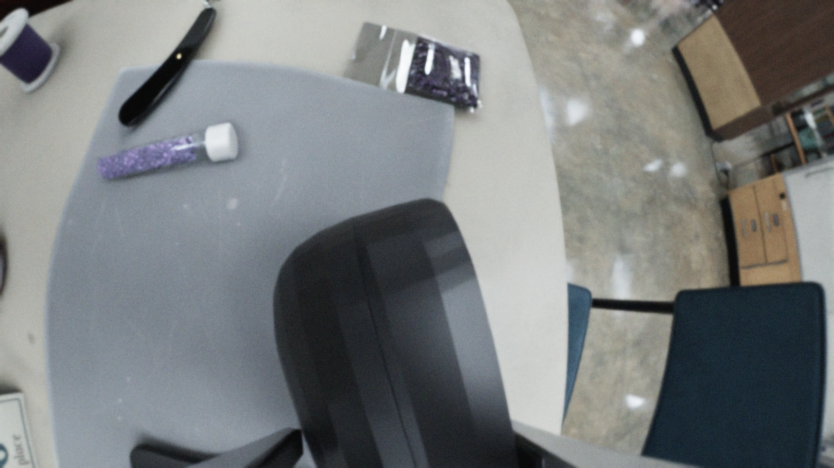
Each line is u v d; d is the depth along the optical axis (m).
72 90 0.128
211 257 0.119
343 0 0.164
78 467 0.078
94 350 0.099
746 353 0.153
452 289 0.051
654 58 1.405
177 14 0.149
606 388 0.853
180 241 0.118
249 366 0.110
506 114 0.157
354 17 0.161
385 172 0.137
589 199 1.020
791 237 0.670
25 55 0.102
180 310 0.111
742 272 0.978
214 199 0.124
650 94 1.277
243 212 0.125
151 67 0.135
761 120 0.952
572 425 0.807
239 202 0.126
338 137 0.138
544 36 1.211
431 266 0.052
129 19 0.145
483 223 0.140
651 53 1.413
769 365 0.123
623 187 1.066
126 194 0.118
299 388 0.057
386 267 0.052
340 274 0.053
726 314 0.194
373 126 0.142
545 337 0.131
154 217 0.118
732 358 0.167
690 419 0.184
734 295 0.191
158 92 0.125
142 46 0.141
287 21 0.155
